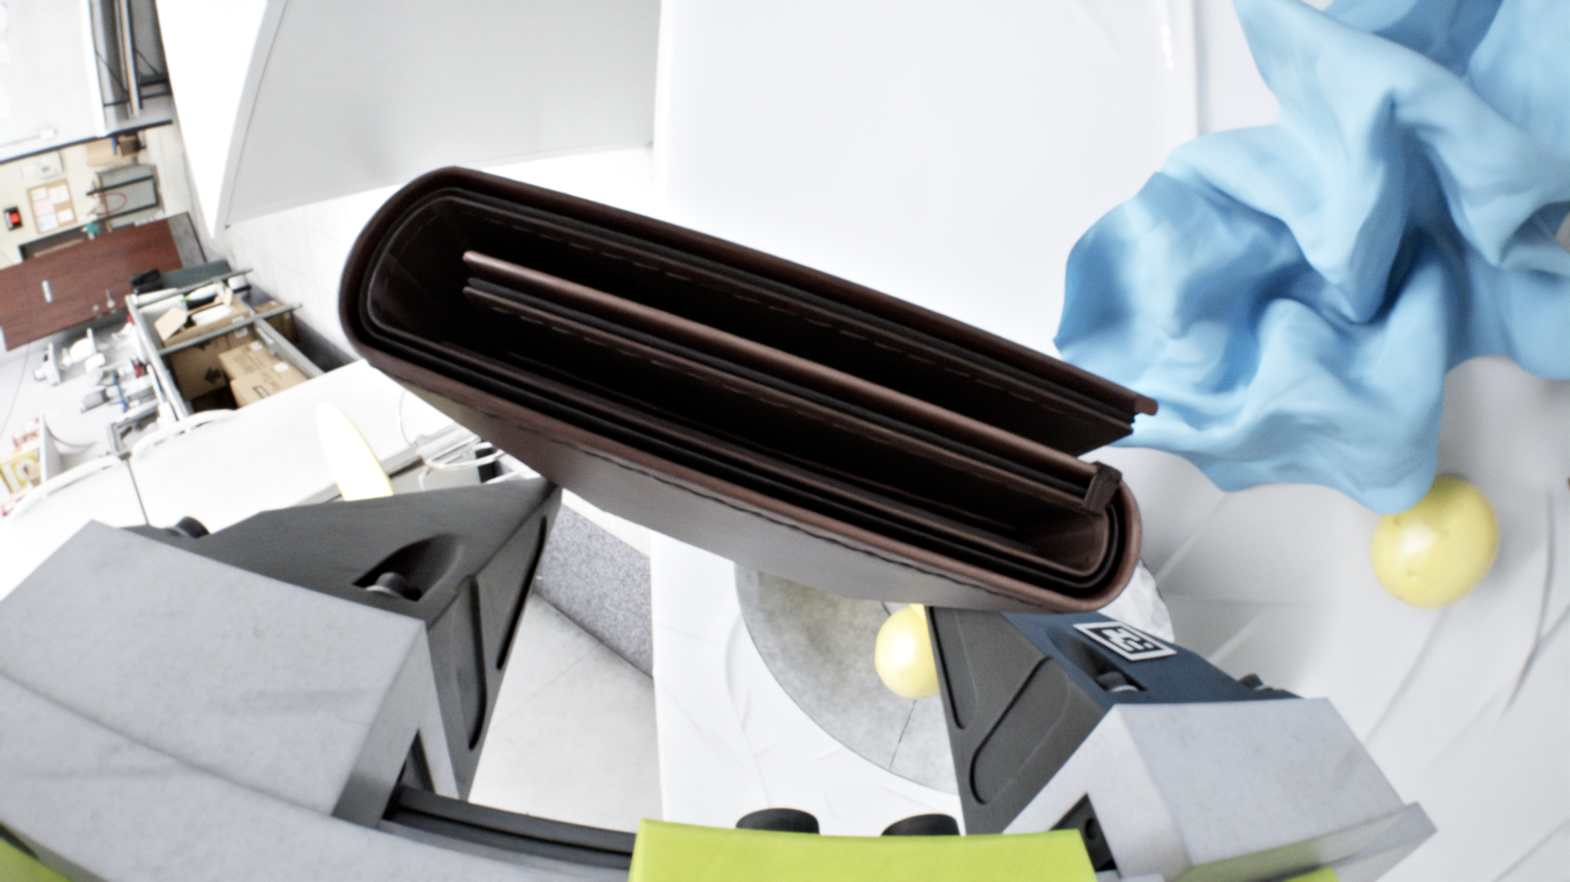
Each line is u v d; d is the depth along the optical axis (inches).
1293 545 8.78
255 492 60.73
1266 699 2.67
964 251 10.44
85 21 108.32
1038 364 2.03
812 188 11.51
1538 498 5.90
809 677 13.68
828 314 2.03
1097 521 1.99
